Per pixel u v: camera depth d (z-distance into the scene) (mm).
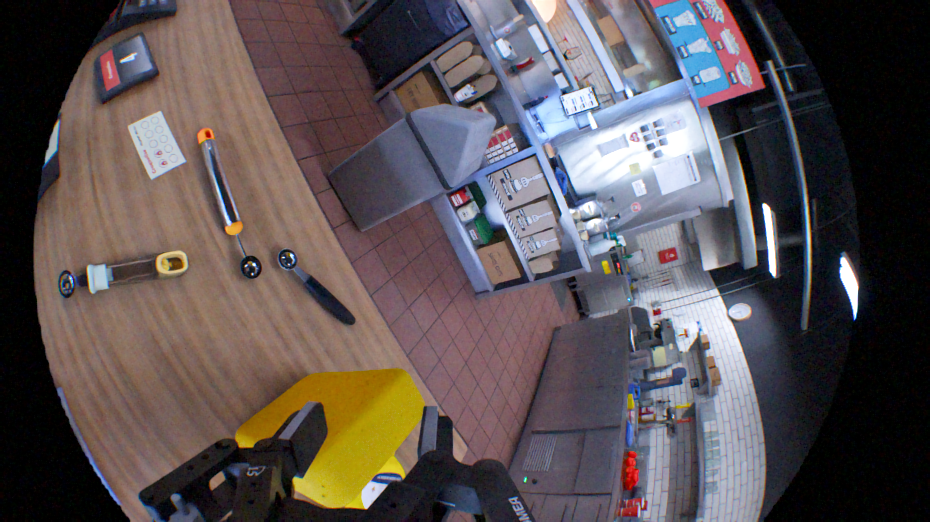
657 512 1634
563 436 2211
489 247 2285
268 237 394
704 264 3373
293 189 444
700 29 1314
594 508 1505
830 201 1685
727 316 2969
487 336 2484
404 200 1507
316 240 456
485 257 2336
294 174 451
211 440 259
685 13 1313
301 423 126
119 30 192
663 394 2680
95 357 178
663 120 1706
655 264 4660
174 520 54
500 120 2102
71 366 141
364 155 1474
